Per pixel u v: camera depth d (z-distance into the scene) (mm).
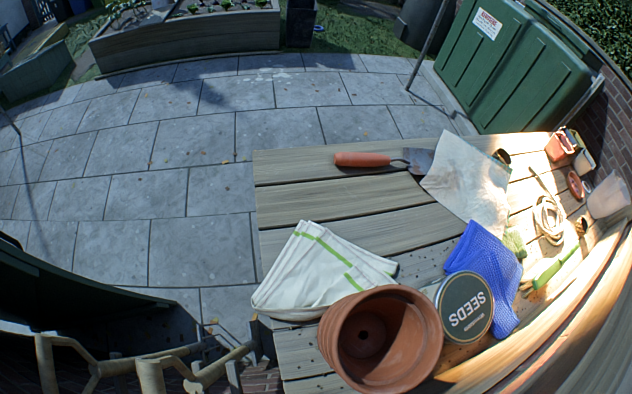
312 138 1691
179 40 1931
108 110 1622
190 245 1174
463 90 1938
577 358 110
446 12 2288
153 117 1634
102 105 1647
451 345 334
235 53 2137
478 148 632
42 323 497
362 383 179
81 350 192
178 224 1227
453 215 496
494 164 597
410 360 201
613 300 145
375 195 504
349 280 386
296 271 390
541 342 228
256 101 1835
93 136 1455
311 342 331
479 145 640
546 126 1206
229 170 1469
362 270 401
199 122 1655
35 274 240
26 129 1360
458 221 489
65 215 1076
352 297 238
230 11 1892
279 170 510
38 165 1204
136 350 785
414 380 167
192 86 1865
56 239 969
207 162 1480
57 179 1193
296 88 1973
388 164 537
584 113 1221
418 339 216
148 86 1825
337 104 1921
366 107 1946
